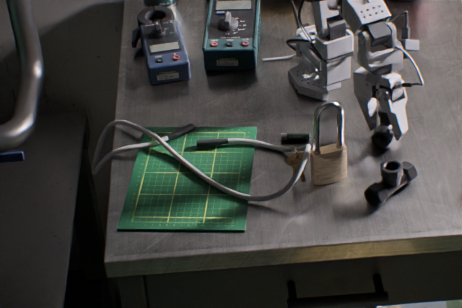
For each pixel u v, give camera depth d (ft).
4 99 7.008
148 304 4.752
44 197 6.154
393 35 4.745
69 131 6.692
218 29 5.723
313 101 5.334
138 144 5.058
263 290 4.707
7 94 6.984
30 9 5.869
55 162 6.430
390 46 4.828
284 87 5.458
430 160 4.871
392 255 4.502
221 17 5.829
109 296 7.671
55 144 6.585
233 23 5.708
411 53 5.646
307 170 4.872
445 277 4.706
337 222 4.557
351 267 4.643
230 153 5.003
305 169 4.879
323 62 5.185
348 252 4.476
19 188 6.241
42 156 6.490
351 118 5.189
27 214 6.036
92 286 7.511
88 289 7.489
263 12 6.124
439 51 5.644
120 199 4.790
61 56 6.823
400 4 6.092
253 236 4.520
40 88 5.984
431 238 4.447
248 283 4.676
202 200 4.728
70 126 6.737
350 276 4.677
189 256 4.451
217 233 4.552
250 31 5.682
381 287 4.603
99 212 7.646
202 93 5.464
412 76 5.461
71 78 6.929
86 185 7.028
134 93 5.508
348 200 4.674
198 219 4.622
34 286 5.540
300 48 5.469
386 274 4.679
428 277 4.702
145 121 5.289
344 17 4.804
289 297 4.601
